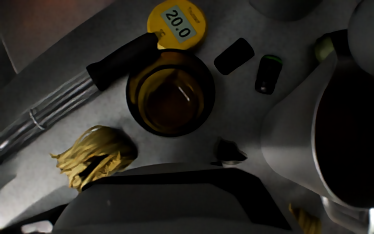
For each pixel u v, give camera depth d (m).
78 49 0.328
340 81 0.246
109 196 0.065
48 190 0.312
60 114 0.313
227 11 0.340
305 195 0.326
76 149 0.281
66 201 0.313
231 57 0.311
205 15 0.312
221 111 0.330
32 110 0.293
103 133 0.285
